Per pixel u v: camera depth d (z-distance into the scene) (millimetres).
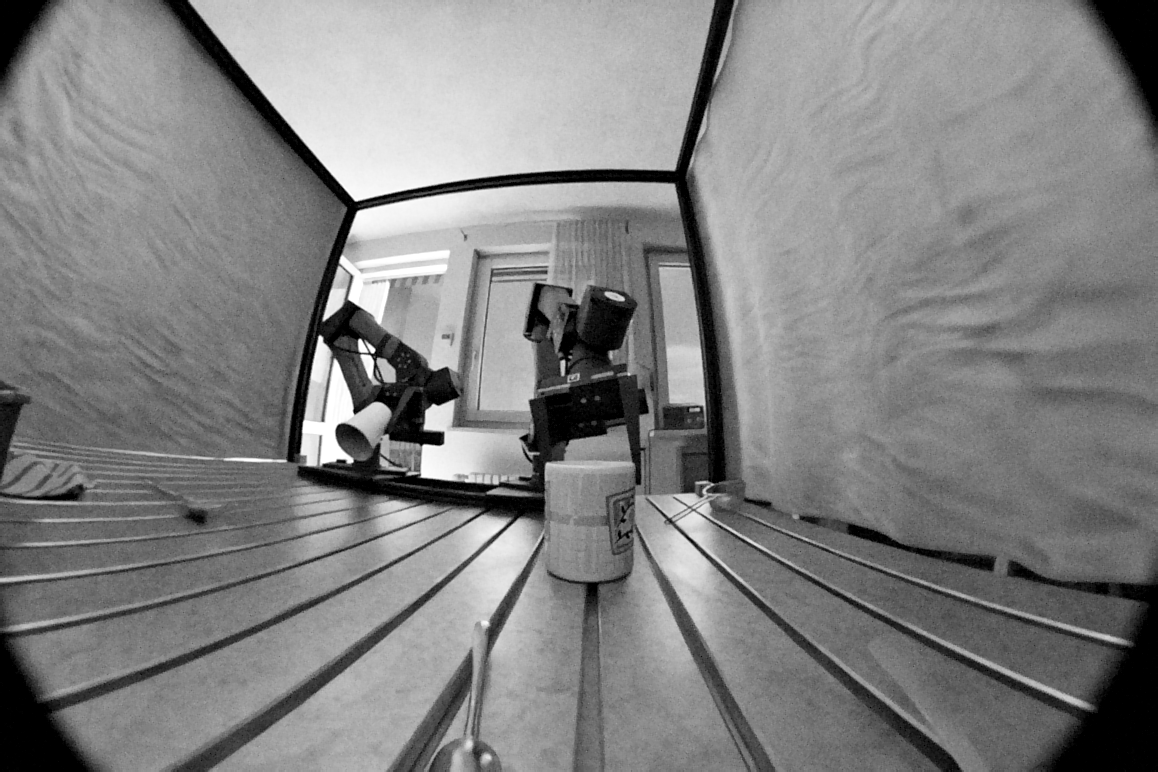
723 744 59
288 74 870
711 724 70
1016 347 101
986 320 130
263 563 153
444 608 161
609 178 860
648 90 1173
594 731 81
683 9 788
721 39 427
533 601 184
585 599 190
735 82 472
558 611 171
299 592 135
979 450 130
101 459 187
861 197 243
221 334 507
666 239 2042
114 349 260
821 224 334
